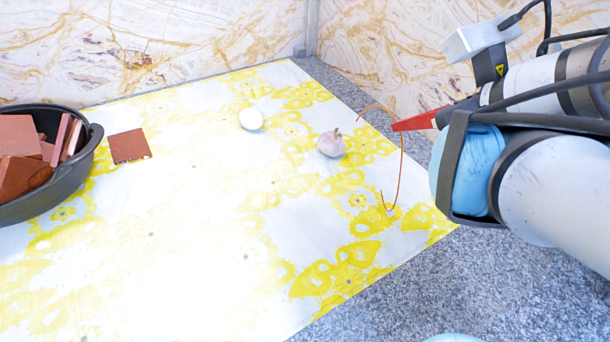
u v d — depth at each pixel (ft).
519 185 0.557
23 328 1.276
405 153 2.137
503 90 0.973
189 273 1.473
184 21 2.328
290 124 2.289
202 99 2.447
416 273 1.537
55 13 1.907
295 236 1.641
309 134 2.222
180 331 1.299
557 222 0.483
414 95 2.235
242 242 1.601
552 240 0.516
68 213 1.665
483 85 1.072
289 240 1.623
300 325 1.340
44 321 1.298
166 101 2.404
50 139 1.946
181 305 1.371
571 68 0.818
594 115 0.832
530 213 0.543
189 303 1.379
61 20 1.943
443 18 1.862
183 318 1.335
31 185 1.512
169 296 1.395
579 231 0.443
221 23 2.484
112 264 1.483
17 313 1.314
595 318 1.431
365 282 1.488
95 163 1.922
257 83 2.650
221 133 2.179
